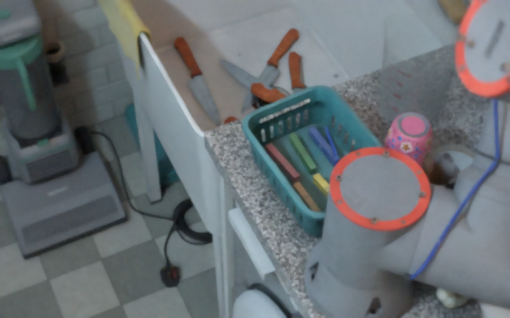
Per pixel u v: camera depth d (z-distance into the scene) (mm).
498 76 522
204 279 2110
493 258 883
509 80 513
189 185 1576
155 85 1493
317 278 1040
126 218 2196
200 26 1863
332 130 1239
